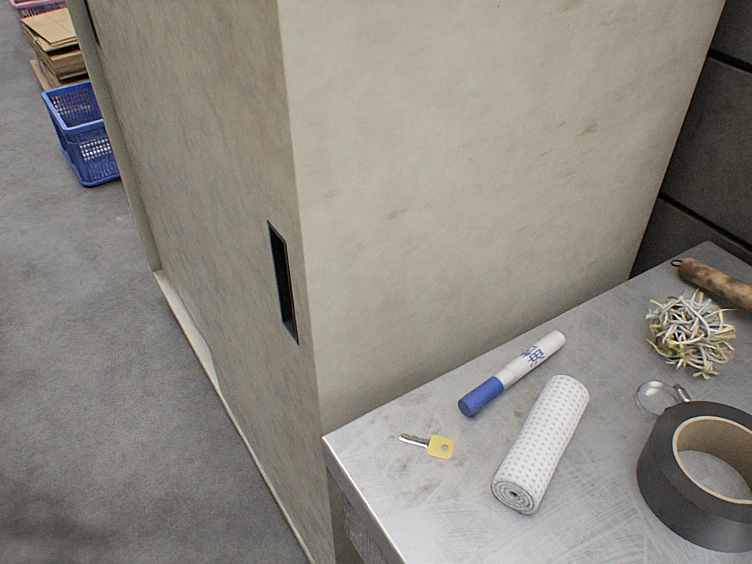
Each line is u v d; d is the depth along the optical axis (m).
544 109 0.632
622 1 0.603
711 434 0.565
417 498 0.551
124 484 1.450
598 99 0.669
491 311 0.801
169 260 1.625
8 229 2.162
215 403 1.616
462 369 0.657
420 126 0.558
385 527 0.532
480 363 0.663
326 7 0.447
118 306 1.880
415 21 0.492
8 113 2.780
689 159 0.824
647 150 0.778
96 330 1.809
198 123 0.746
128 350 1.752
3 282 1.963
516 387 0.639
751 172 0.759
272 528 1.370
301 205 0.538
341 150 0.527
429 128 0.565
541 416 0.566
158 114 0.931
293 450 0.970
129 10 0.846
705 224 0.844
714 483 0.559
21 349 1.757
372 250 0.618
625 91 0.686
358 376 0.728
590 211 0.789
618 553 0.514
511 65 0.574
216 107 0.656
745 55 0.716
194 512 1.398
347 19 0.461
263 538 1.354
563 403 0.575
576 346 0.679
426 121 0.558
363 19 0.467
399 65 0.508
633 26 0.632
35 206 2.260
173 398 1.629
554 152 0.681
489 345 0.849
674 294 0.738
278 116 0.512
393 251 0.635
